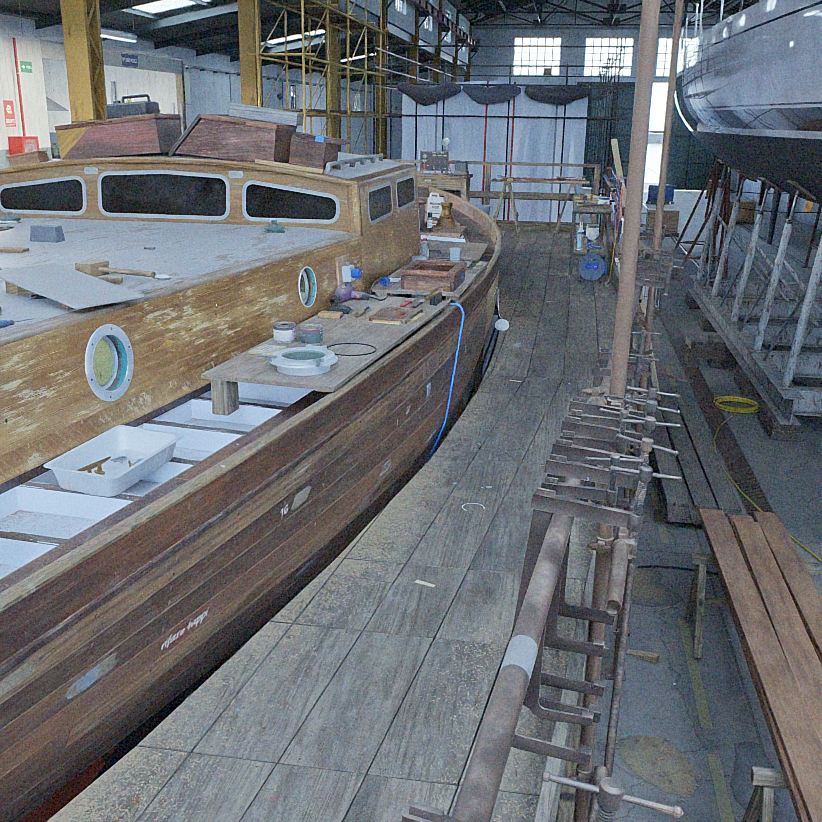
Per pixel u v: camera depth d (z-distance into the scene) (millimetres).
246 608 3305
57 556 2467
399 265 6812
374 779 2517
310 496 3501
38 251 4503
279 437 3097
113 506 2912
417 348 4571
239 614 3261
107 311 3360
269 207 10461
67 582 2159
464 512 4231
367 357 3974
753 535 7519
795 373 14558
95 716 2523
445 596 3485
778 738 5044
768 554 7192
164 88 18590
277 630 3239
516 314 8527
